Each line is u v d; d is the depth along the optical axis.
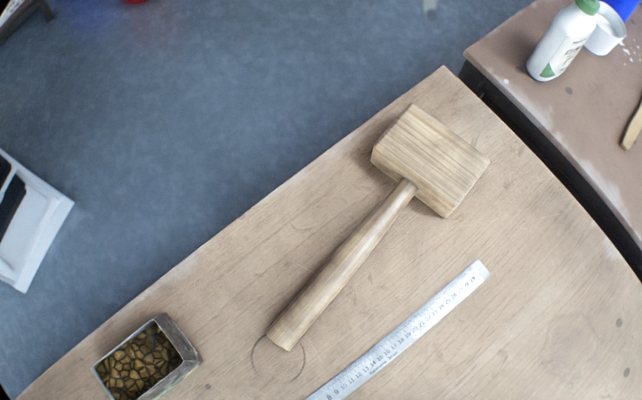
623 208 0.566
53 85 1.573
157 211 1.427
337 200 0.557
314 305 0.489
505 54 0.637
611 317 0.517
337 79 1.596
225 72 1.595
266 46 1.635
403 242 0.543
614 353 0.501
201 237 1.405
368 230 0.511
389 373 0.495
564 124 0.603
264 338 0.504
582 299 0.524
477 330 0.512
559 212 0.561
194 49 1.626
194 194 1.448
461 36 1.681
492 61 0.631
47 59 1.615
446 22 1.700
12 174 1.080
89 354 0.487
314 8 1.699
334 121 1.543
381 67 1.619
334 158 0.574
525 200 0.564
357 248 0.505
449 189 0.505
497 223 0.554
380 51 1.641
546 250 0.544
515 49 0.641
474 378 0.494
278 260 0.532
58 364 0.480
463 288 0.526
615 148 0.595
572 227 0.555
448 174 0.510
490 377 0.494
